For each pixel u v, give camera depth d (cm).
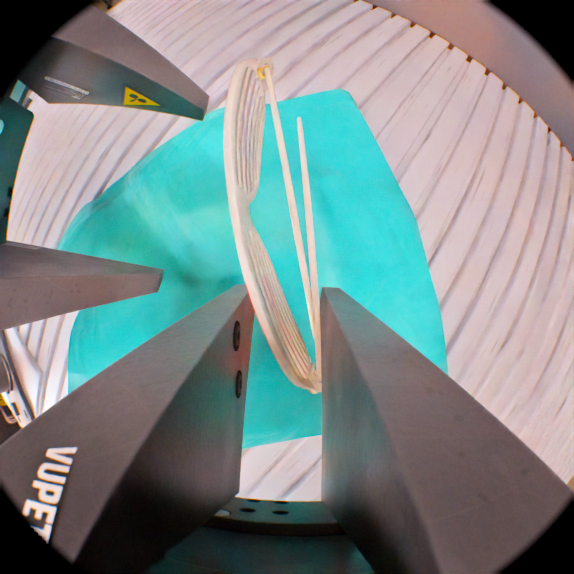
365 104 22.1
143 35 22.5
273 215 18.5
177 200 19.3
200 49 22.1
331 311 7.0
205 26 21.7
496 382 20.5
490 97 20.0
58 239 23.1
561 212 19.7
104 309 18.9
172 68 5.1
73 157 23.0
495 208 20.4
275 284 11.6
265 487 21.7
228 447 5.4
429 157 20.7
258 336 19.3
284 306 12.2
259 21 21.5
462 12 13.5
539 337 20.1
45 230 22.9
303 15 21.1
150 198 20.3
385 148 20.9
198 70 22.2
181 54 21.9
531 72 14.3
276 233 19.3
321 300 9.5
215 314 6.1
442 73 20.3
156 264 21.8
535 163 19.8
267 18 21.9
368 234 18.9
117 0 114.6
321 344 9.0
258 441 19.8
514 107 19.8
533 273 21.0
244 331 7.8
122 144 22.2
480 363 20.6
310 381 9.8
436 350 19.5
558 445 19.6
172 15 22.0
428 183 20.9
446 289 21.9
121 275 6.6
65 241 19.8
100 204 21.6
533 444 20.0
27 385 22.5
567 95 12.0
